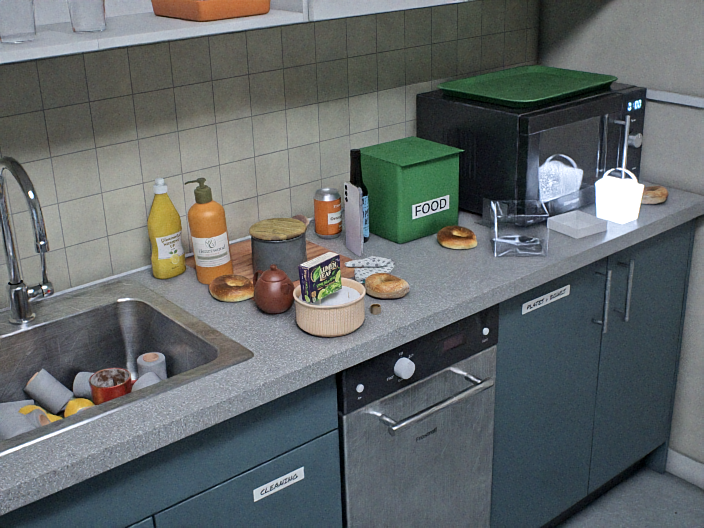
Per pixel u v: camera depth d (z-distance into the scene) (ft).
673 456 9.057
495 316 6.498
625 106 7.711
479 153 7.419
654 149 8.356
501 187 7.329
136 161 6.510
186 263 6.854
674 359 8.610
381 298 6.129
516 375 6.953
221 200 7.080
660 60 8.064
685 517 8.488
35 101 5.912
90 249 6.462
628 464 8.583
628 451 8.509
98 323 6.188
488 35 8.529
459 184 7.695
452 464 6.672
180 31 5.358
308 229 7.490
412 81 8.055
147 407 4.917
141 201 6.625
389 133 8.046
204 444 5.129
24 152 5.957
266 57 6.989
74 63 6.013
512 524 7.513
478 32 8.430
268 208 7.400
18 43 5.008
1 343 5.773
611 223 7.415
